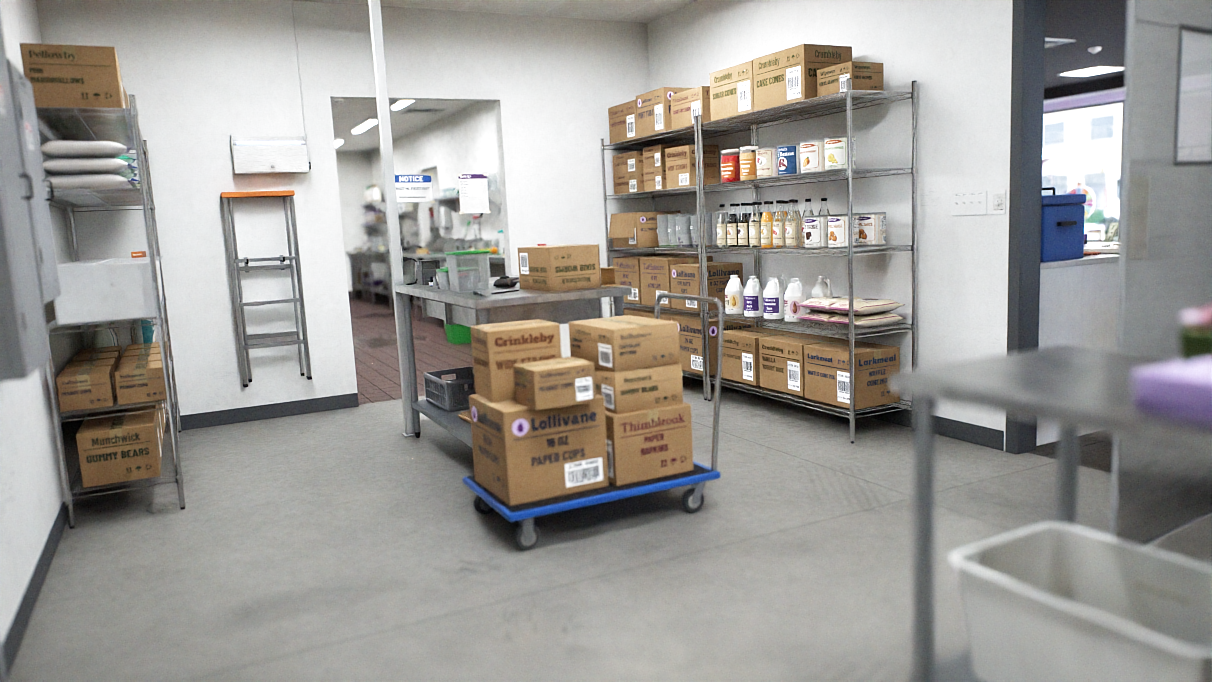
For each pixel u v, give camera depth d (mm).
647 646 2454
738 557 3059
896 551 3042
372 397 6380
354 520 3660
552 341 3427
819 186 5185
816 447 4432
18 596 2728
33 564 3017
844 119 4936
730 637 2482
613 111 6522
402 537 3427
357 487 4134
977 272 4230
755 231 5118
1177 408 1329
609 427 3401
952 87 4244
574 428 3316
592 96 6621
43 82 3566
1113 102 12838
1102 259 4333
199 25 5383
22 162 2847
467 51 6153
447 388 4653
